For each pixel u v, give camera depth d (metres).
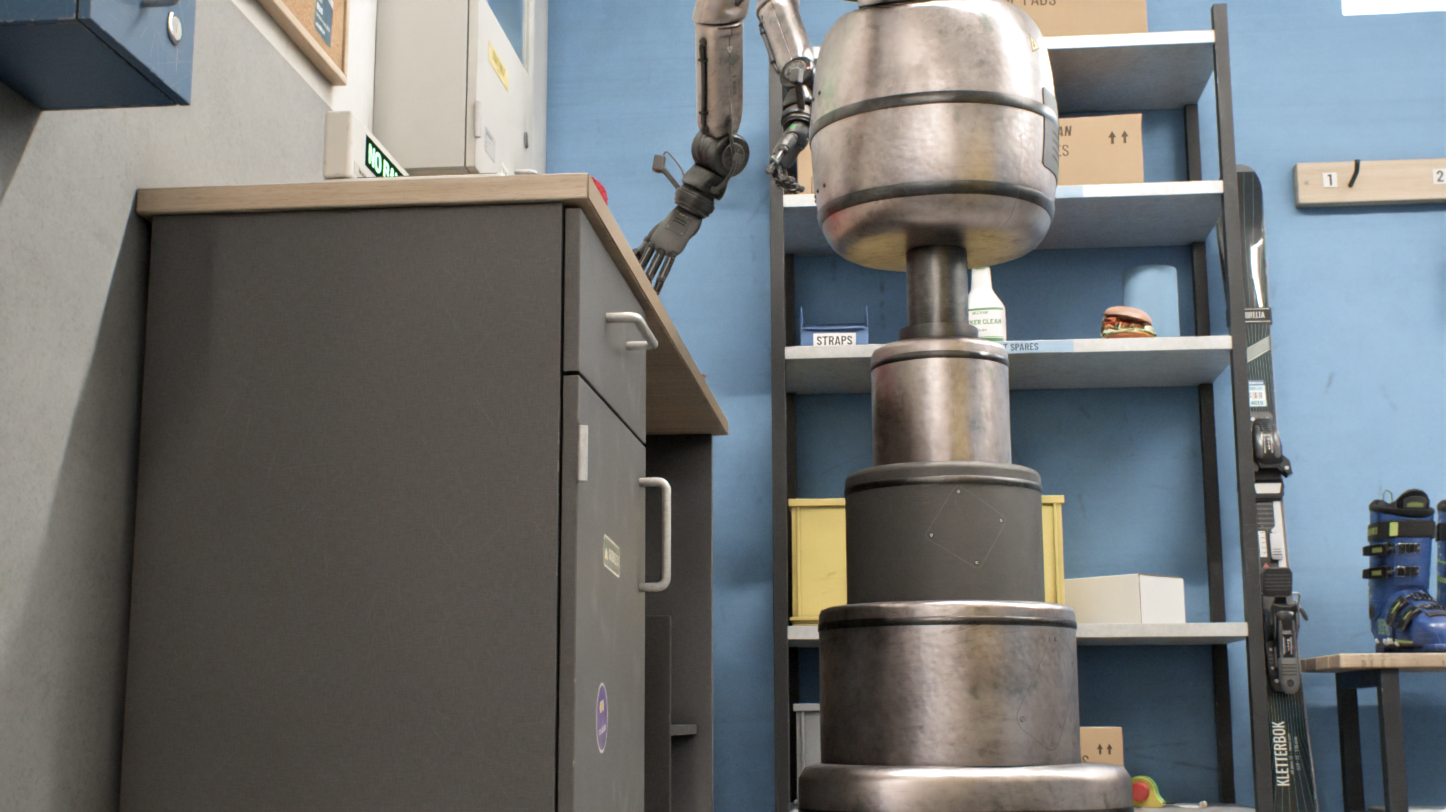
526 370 1.874
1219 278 4.093
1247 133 4.146
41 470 1.717
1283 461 3.768
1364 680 3.591
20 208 1.686
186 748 1.840
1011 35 2.671
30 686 1.687
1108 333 3.732
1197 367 3.823
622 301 2.189
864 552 2.614
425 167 2.833
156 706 1.851
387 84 2.865
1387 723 3.458
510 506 1.850
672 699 3.367
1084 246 4.103
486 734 1.810
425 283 1.903
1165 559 3.993
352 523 1.864
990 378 2.654
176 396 1.910
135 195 1.946
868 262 2.839
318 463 1.880
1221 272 4.095
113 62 1.604
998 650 2.477
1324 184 4.066
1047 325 4.116
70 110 1.794
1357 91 4.137
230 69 2.238
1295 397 4.026
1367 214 4.083
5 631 1.641
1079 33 3.860
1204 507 3.984
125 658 1.897
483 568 1.841
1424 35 4.143
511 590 1.834
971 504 2.554
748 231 4.232
